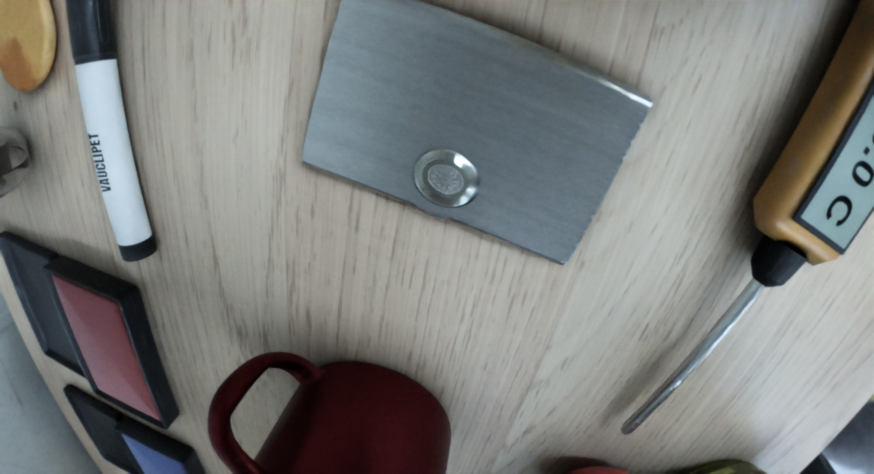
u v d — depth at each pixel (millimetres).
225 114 131
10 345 251
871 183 84
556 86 105
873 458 736
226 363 191
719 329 124
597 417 165
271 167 137
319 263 152
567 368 155
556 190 118
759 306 129
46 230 178
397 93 113
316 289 158
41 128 148
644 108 103
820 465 723
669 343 143
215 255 160
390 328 160
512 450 183
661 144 113
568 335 148
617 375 153
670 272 130
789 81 95
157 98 132
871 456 738
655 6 96
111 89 123
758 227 108
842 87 80
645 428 165
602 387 157
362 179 126
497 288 144
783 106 99
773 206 99
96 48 112
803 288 123
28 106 144
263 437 217
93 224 167
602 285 137
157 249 165
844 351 131
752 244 120
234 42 119
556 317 145
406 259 145
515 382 163
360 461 123
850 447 759
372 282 152
